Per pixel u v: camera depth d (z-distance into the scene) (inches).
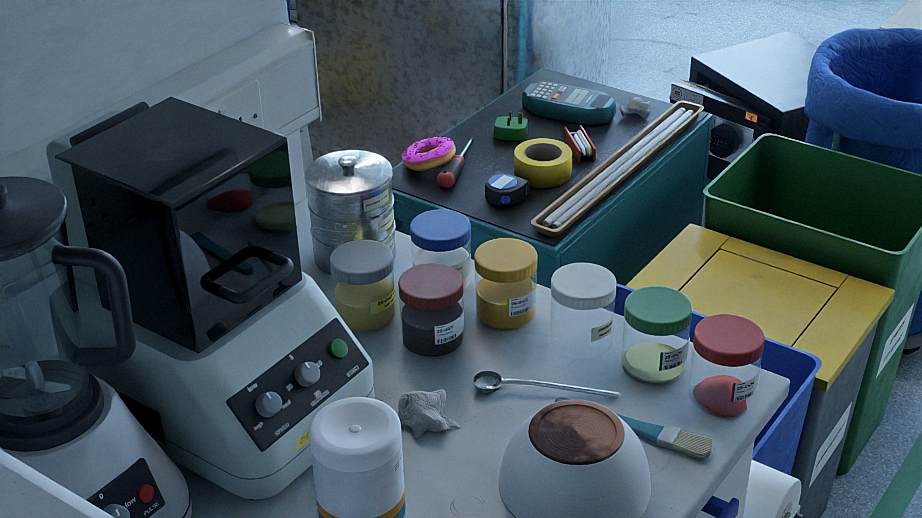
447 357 55.68
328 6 125.30
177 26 55.90
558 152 94.99
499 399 53.23
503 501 48.05
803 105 125.91
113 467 43.43
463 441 51.08
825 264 89.73
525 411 52.56
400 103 128.21
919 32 107.82
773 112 126.06
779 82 130.33
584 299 53.54
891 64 109.41
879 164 96.09
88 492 42.69
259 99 58.08
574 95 102.64
